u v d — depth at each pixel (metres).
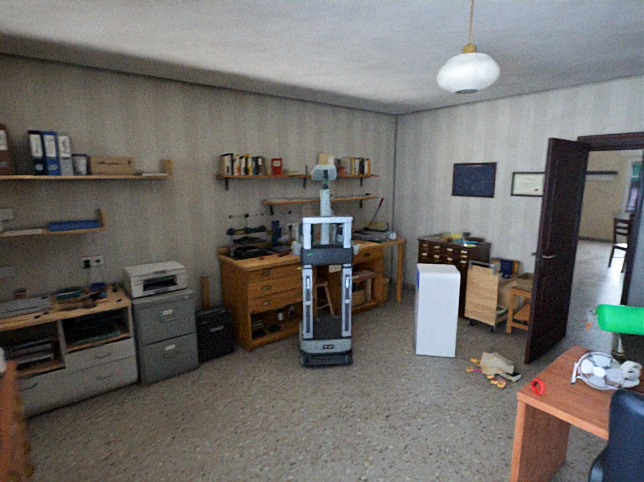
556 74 3.187
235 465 2.168
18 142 2.742
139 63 2.867
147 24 2.123
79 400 2.789
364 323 4.235
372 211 5.289
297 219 4.466
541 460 1.897
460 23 2.111
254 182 4.028
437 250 4.508
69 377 2.657
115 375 2.853
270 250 4.042
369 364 3.320
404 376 3.123
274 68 3.004
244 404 2.743
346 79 3.352
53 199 2.924
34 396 2.540
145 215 3.372
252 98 3.874
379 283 4.712
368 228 5.122
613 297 5.127
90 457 2.229
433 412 2.650
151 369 2.986
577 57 2.724
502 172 4.220
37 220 2.879
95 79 2.987
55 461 2.198
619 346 1.805
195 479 2.068
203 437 2.399
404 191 5.365
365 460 2.205
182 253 3.637
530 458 1.779
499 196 4.278
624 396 1.175
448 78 1.696
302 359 3.236
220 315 3.397
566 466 2.159
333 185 4.753
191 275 3.726
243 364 3.321
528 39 2.361
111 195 3.176
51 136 2.625
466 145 4.527
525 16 2.017
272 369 3.236
